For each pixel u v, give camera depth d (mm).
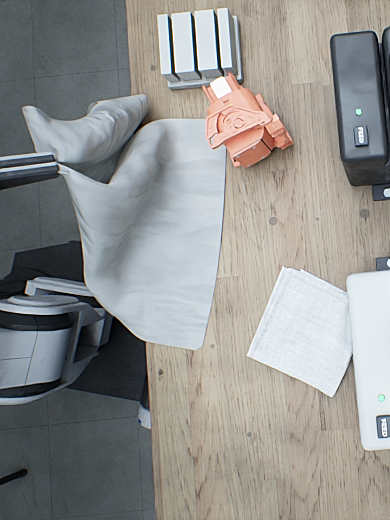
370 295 409
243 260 560
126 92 1514
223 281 558
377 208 562
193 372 550
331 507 535
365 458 539
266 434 543
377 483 537
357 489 536
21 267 1302
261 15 584
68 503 1414
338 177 566
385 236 559
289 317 549
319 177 566
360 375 404
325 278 556
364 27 581
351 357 549
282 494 537
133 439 1426
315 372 543
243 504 537
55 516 1411
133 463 1420
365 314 407
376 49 444
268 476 539
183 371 550
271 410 545
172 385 549
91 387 1273
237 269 559
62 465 1423
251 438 543
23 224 1485
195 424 545
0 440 1432
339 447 541
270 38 581
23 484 1420
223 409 546
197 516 537
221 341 552
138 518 1407
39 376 812
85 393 1439
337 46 443
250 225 563
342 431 542
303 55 579
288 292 552
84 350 1051
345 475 538
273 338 547
